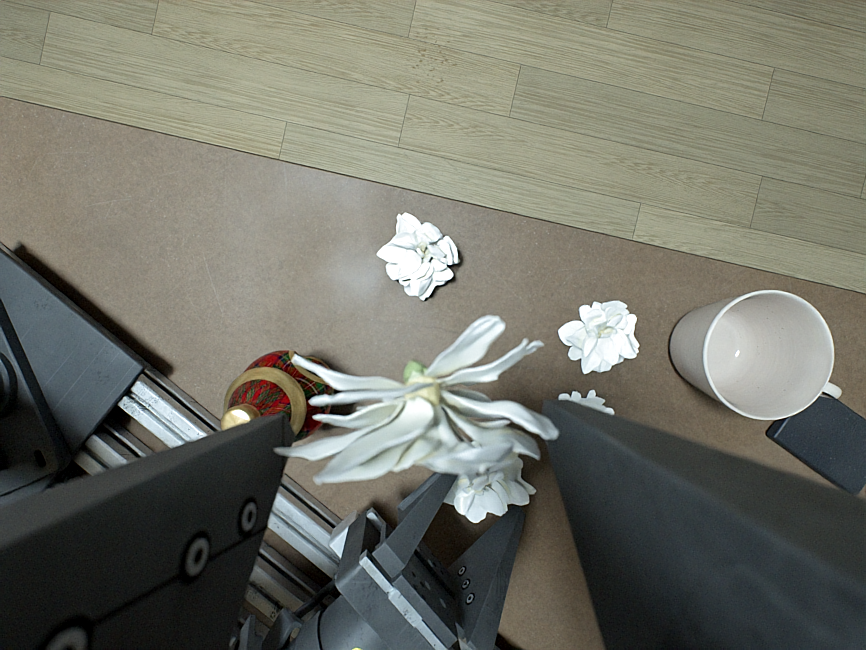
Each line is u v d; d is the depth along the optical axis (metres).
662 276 0.363
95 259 0.360
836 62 1.263
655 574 0.053
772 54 1.261
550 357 0.364
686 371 0.325
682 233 1.272
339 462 0.071
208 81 1.253
